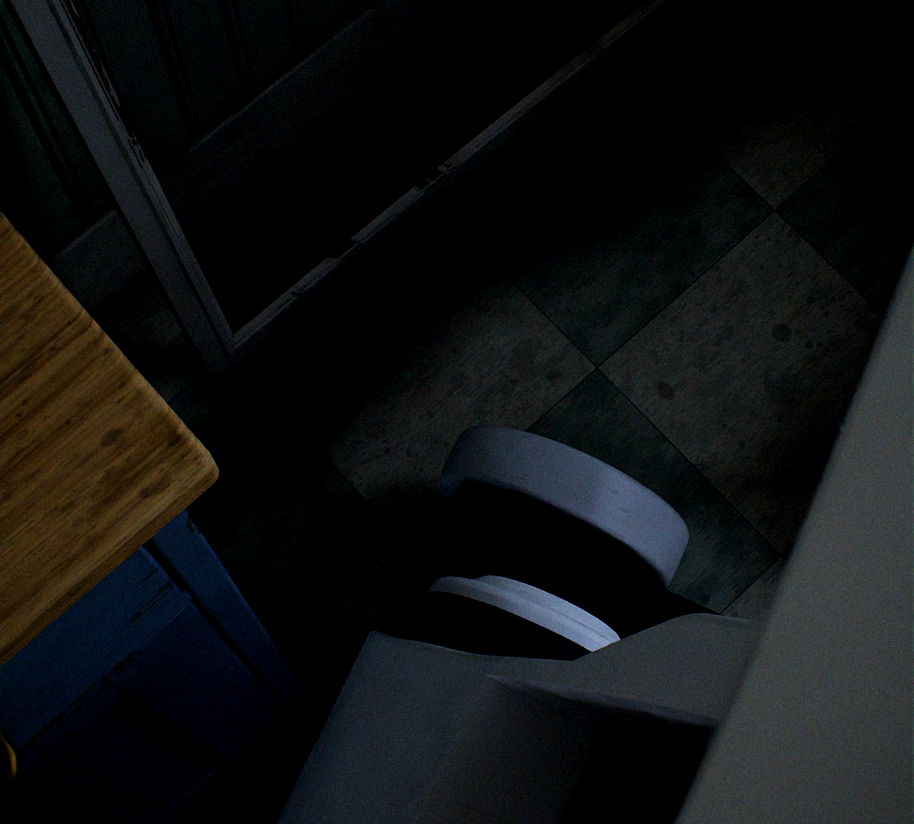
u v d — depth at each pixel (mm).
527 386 1385
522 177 1377
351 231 1395
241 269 1418
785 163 1454
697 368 1391
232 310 1406
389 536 1343
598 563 1123
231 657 884
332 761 680
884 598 76
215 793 1274
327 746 691
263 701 1053
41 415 537
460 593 708
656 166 1391
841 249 1427
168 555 652
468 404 1379
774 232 1432
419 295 1338
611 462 1364
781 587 83
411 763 636
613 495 1153
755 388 1385
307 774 693
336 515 1348
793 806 73
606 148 1379
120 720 844
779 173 1451
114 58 1013
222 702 959
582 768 631
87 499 528
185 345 1396
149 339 1397
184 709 898
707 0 1509
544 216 1365
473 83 1478
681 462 1364
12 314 549
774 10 1427
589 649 690
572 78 1458
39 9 920
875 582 77
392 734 658
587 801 612
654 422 1375
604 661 551
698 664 511
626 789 591
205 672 865
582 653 690
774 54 1437
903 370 83
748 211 1438
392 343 1334
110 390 540
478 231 1353
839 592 78
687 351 1395
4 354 544
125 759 925
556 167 1375
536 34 1495
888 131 1466
